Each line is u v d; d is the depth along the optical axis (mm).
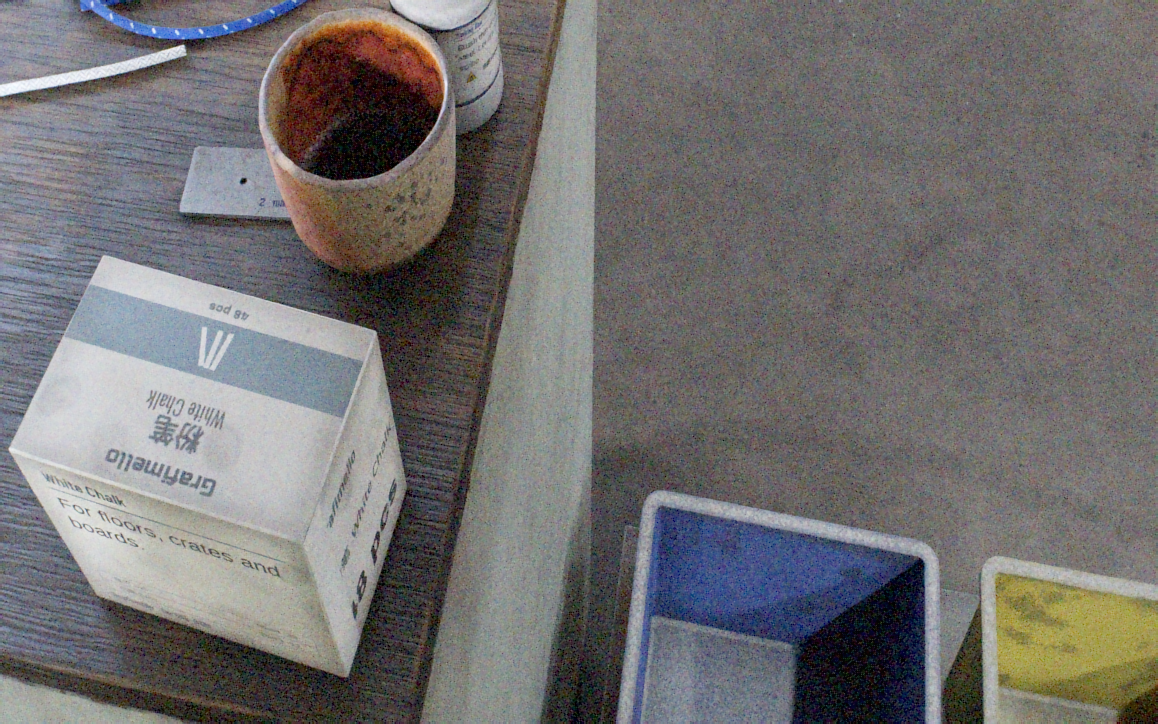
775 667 994
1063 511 1404
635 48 1767
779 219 1612
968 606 1023
